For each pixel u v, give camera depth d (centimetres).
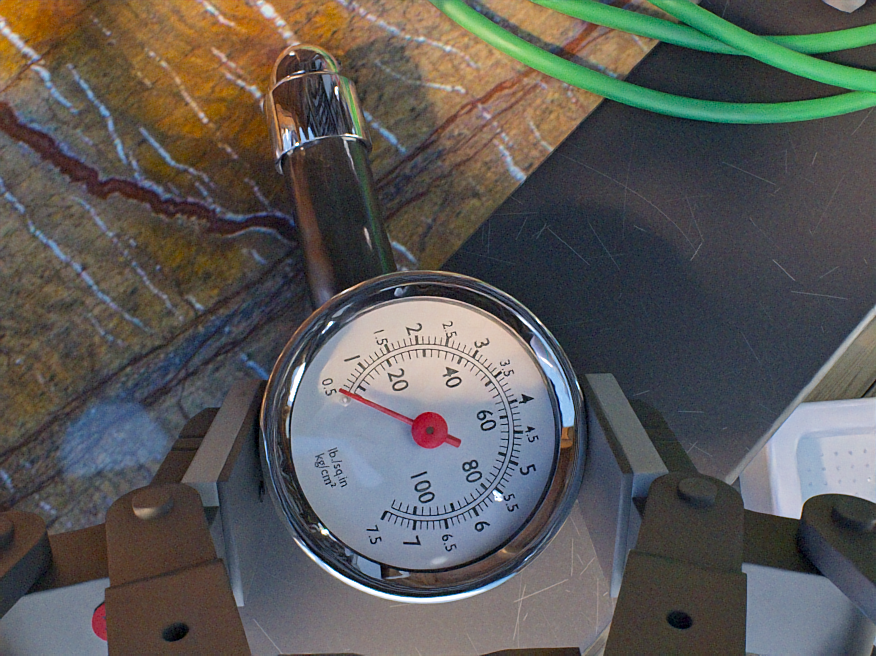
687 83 16.6
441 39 16.3
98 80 16.1
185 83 16.1
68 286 15.4
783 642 9.5
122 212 15.7
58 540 9.9
